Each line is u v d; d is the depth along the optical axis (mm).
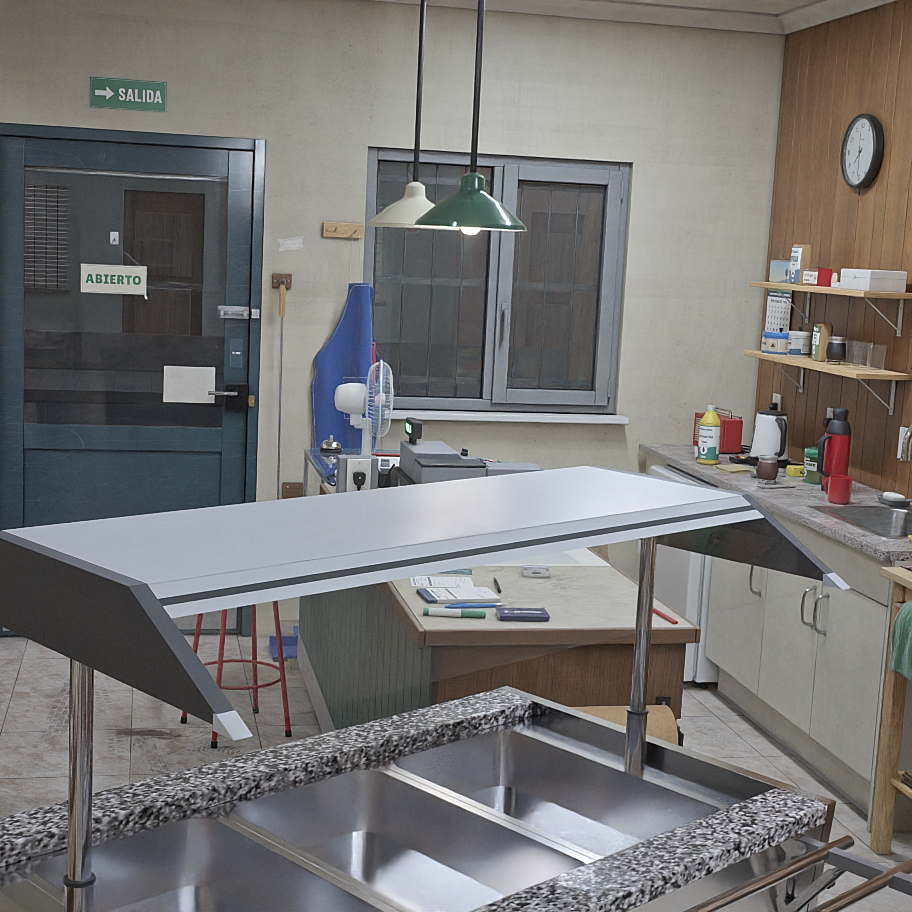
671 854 2044
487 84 6060
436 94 6023
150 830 2114
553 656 3105
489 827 2209
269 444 6111
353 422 4872
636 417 6428
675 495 2288
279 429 6064
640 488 2339
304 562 1703
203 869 2163
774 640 5101
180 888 2152
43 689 5396
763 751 5101
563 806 2530
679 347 6417
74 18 5689
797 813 2219
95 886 2054
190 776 2248
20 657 5777
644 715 2473
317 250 6024
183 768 4673
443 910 2122
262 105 5887
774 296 6329
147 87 5782
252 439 6097
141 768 4656
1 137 5731
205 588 1591
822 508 4950
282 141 5925
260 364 6050
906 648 3970
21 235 5804
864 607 4471
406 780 2352
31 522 6002
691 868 2019
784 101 6285
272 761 2328
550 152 6160
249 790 2256
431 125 6039
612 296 6336
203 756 4787
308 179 5971
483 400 6313
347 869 2243
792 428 6152
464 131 6071
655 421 6449
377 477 4519
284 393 6090
